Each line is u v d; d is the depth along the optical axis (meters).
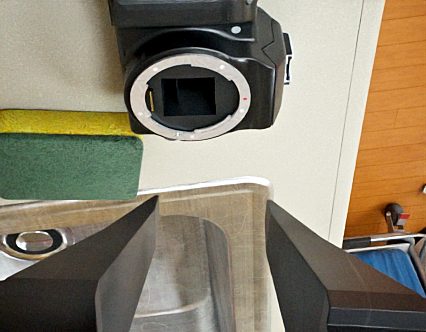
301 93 0.473
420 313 0.160
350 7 0.422
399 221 2.044
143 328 1.013
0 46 0.417
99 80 0.445
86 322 0.165
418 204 2.127
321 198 0.570
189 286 0.980
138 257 0.207
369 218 2.159
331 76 0.464
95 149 0.449
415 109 1.794
